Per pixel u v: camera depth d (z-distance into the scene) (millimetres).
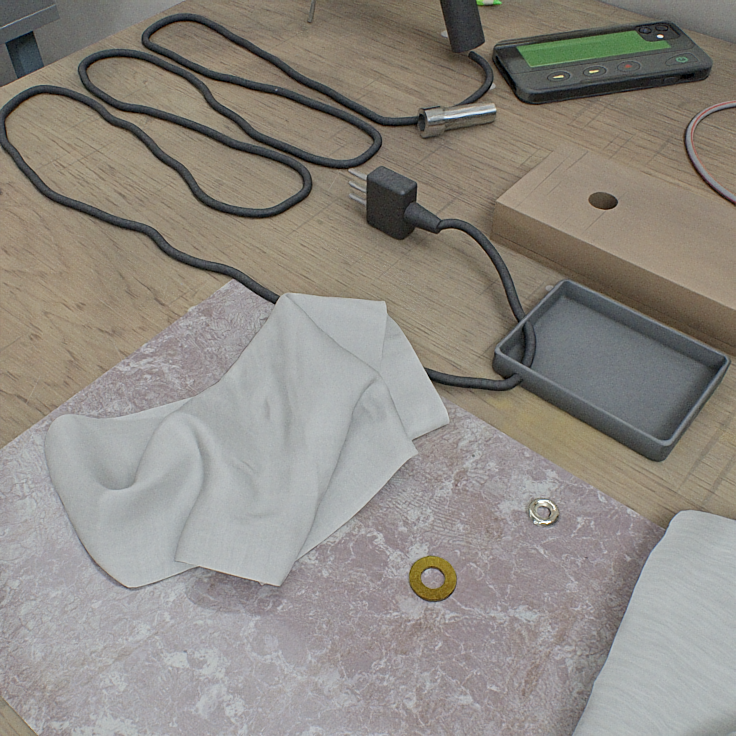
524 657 347
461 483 404
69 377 451
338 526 386
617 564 375
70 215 542
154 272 506
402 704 335
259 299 488
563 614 360
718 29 692
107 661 347
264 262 512
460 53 680
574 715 332
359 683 340
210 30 706
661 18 716
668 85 644
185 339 467
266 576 355
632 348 461
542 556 378
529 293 494
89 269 508
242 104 630
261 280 501
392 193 502
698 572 346
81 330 474
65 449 393
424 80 653
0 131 595
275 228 534
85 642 352
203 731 328
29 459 414
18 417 433
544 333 468
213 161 582
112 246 522
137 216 542
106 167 577
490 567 374
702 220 490
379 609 361
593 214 495
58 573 373
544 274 504
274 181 567
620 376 447
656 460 411
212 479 370
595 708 315
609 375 448
